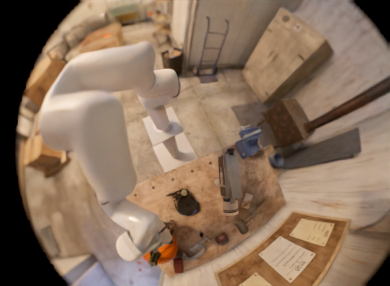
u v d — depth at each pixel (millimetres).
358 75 702
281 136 1518
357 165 457
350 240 162
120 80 116
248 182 667
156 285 755
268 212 647
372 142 455
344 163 610
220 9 867
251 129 631
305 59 1017
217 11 893
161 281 331
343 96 1097
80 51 768
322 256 195
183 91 1747
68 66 52
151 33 2118
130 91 1465
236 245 535
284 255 309
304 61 1060
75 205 734
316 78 1406
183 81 1813
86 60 69
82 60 65
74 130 60
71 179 806
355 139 665
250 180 675
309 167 1038
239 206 608
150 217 199
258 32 1422
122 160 121
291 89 2012
